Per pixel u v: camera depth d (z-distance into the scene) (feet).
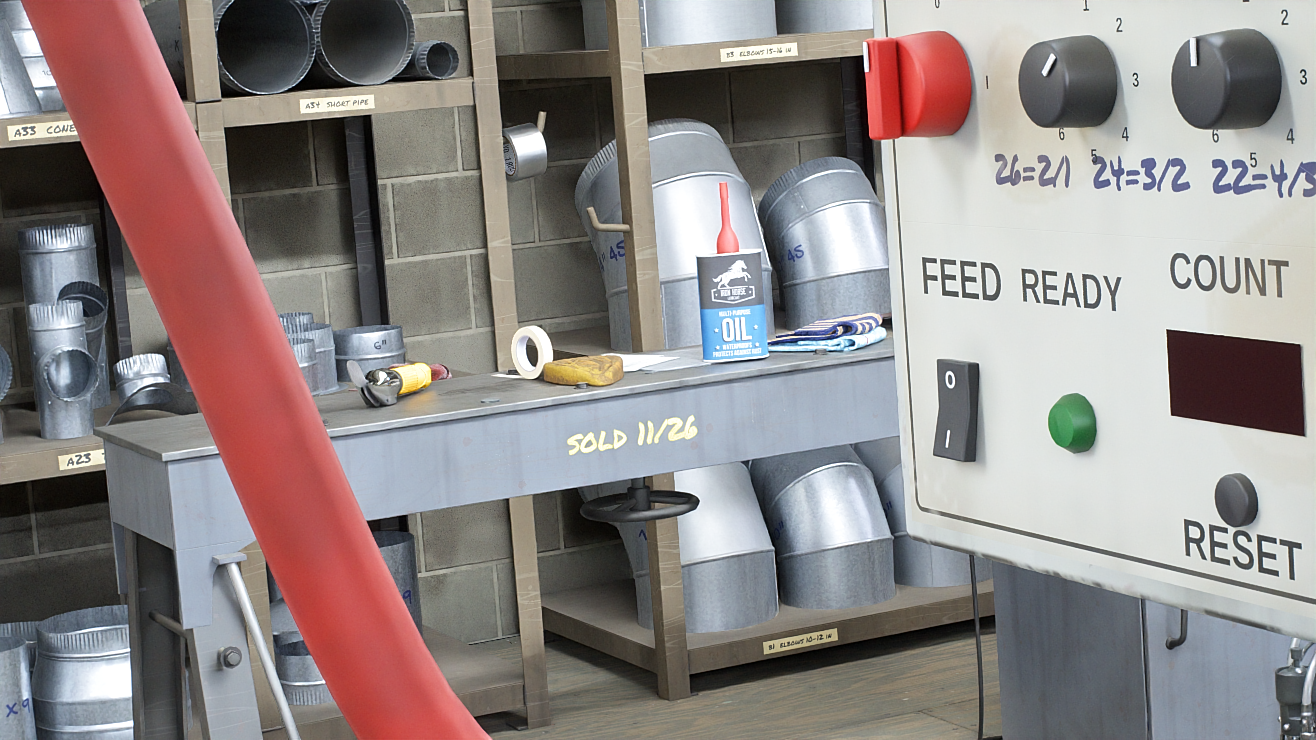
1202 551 3.111
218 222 1.427
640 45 18.319
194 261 1.416
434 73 18.321
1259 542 3.018
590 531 21.387
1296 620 2.981
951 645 19.812
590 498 20.282
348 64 18.853
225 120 17.103
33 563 19.443
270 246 20.034
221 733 12.603
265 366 1.427
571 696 19.177
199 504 12.568
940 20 3.452
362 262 20.168
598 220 19.510
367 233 20.167
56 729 17.332
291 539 1.433
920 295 3.576
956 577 20.229
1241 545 3.047
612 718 18.497
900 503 20.331
